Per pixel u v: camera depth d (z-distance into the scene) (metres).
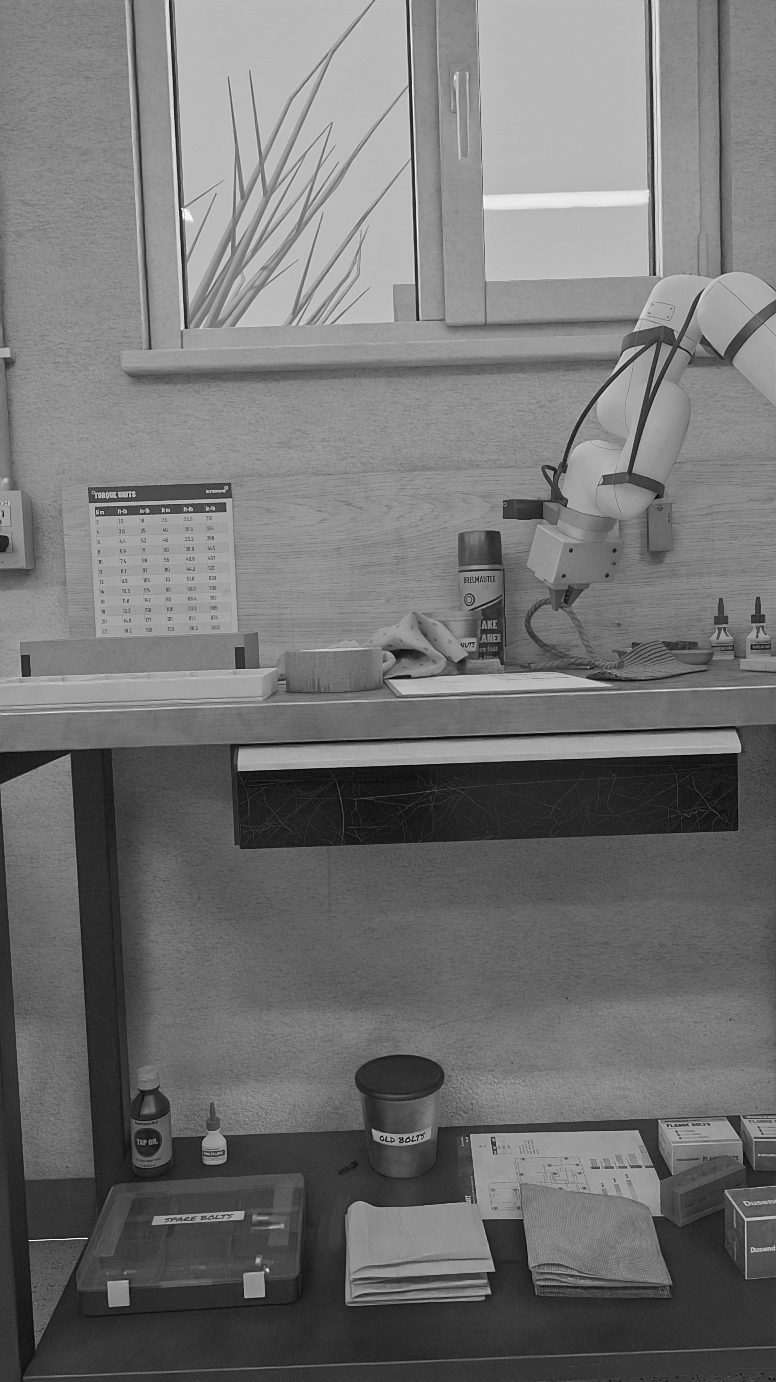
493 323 1.537
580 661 1.374
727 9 1.493
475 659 1.367
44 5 1.473
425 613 1.362
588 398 1.520
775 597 1.521
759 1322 1.110
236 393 1.514
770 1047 1.592
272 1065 1.585
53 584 1.530
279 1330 1.124
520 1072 1.590
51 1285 1.487
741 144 1.496
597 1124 1.548
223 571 1.508
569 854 1.567
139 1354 1.095
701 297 1.104
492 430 1.521
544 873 1.569
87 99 1.482
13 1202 1.065
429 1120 1.419
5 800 1.552
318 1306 1.161
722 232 1.547
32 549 1.518
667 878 1.571
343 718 0.993
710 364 1.518
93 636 1.515
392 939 1.573
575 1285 1.157
